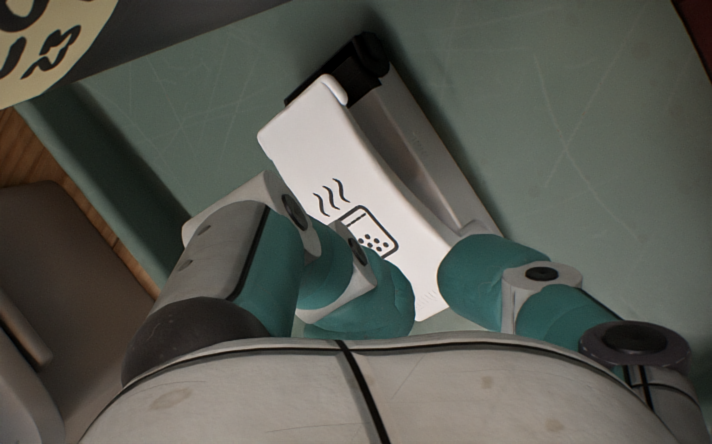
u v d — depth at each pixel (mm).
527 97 281
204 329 83
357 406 67
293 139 294
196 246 107
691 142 256
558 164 284
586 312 138
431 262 290
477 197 305
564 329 138
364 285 148
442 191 294
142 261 384
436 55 295
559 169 284
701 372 277
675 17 247
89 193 389
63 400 603
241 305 91
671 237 270
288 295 101
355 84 297
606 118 269
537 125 283
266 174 124
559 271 155
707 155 255
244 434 66
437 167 298
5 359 573
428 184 294
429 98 303
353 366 72
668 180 264
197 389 72
